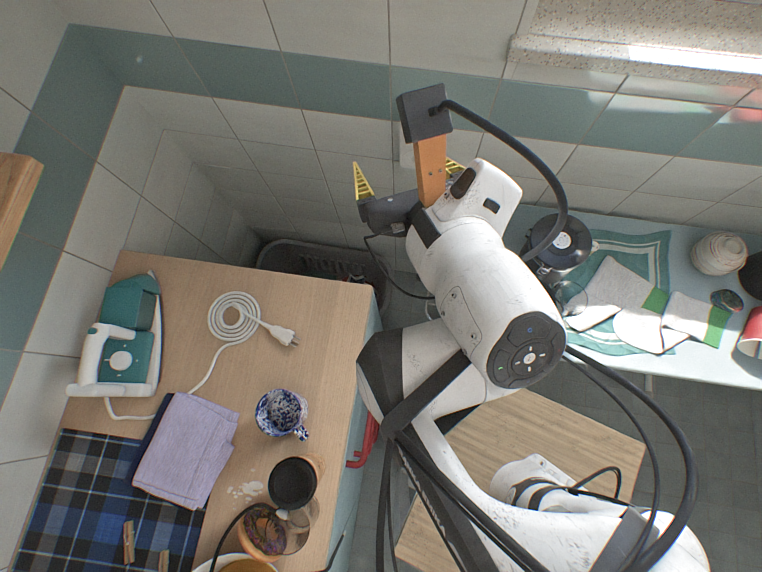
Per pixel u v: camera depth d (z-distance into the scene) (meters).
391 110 0.843
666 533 0.243
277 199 1.348
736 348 0.928
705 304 0.949
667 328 0.932
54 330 0.809
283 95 0.848
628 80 0.684
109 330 0.773
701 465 1.683
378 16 0.637
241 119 0.950
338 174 1.128
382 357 0.371
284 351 0.888
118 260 0.941
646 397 0.315
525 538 0.265
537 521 0.272
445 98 0.362
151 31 0.738
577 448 0.878
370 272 1.784
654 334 0.933
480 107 0.795
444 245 0.366
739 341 0.904
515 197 0.402
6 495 0.762
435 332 0.390
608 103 0.740
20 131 0.690
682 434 0.289
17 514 0.791
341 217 1.411
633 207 1.066
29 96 0.697
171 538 0.796
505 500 0.780
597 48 0.625
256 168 1.168
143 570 0.783
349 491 1.088
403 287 1.876
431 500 0.304
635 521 0.260
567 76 0.694
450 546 0.307
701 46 0.625
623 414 1.734
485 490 0.857
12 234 0.459
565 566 0.248
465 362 0.364
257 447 0.839
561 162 0.926
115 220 0.924
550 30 0.634
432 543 0.833
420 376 0.366
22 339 0.746
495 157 0.944
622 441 0.881
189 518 0.805
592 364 0.348
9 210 0.453
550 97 0.744
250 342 0.893
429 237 0.378
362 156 1.025
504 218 0.407
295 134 0.975
